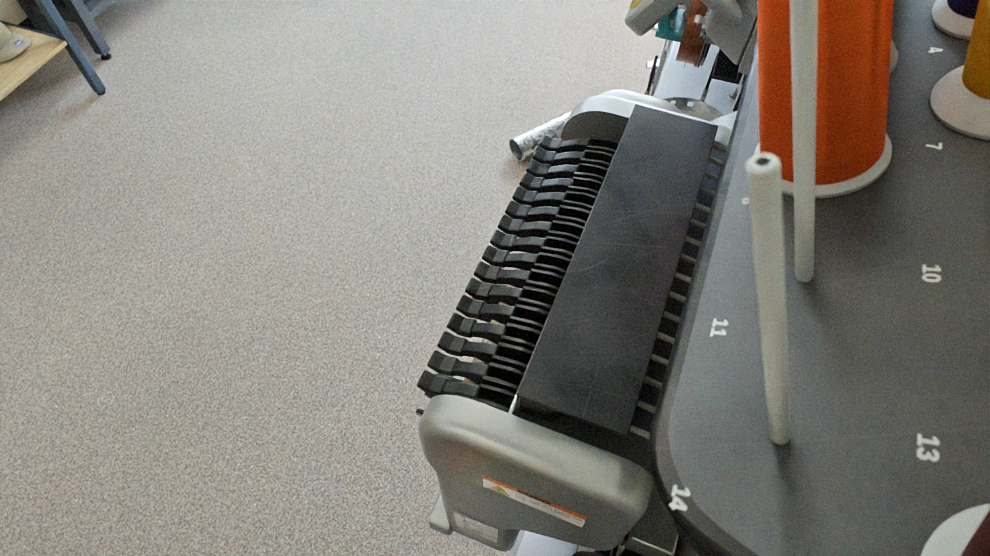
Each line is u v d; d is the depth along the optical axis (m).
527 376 0.320
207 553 1.581
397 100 2.517
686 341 0.305
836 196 0.329
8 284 2.026
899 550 0.221
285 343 1.911
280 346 1.905
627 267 0.357
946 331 0.265
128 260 2.080
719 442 0.268
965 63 0.323
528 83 2.577
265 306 1.983
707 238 0.341
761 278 0.186
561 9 2.860
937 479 0.231
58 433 1.752
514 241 0.427
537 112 2.481
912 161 0.327
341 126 2.434
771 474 0.252
